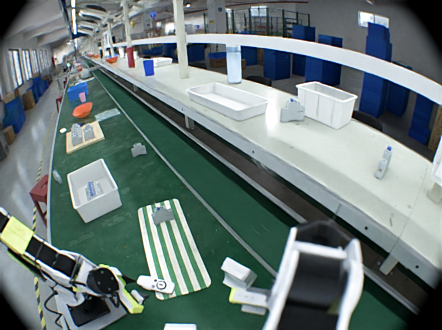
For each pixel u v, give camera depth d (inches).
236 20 516.88
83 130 58.96
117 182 41.69
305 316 5.06
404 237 11.89
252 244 29.13
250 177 40.13
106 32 129.00
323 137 24.37
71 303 17.61
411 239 11.53
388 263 20.22
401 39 216.37
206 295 23.32
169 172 43.49
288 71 210.25
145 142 54.14
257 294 11.64
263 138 24.66
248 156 46.45
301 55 212.66
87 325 18.17
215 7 278.87
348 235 27.61
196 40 41.99
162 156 47.90
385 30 124.65
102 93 102.67
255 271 25.65
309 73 166.69
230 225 32.16
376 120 58.20
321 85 29.37
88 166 40.20
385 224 13.33
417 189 15.63
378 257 23.42
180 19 42.00
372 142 23.12
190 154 48.31
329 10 303.91
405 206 14.30
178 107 36.14
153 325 19.87
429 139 103.39
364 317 17.40
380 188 16.59
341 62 20.16
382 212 14.34
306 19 347.01
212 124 28.82
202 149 49.68
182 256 28.01
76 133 55.82
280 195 35.85
